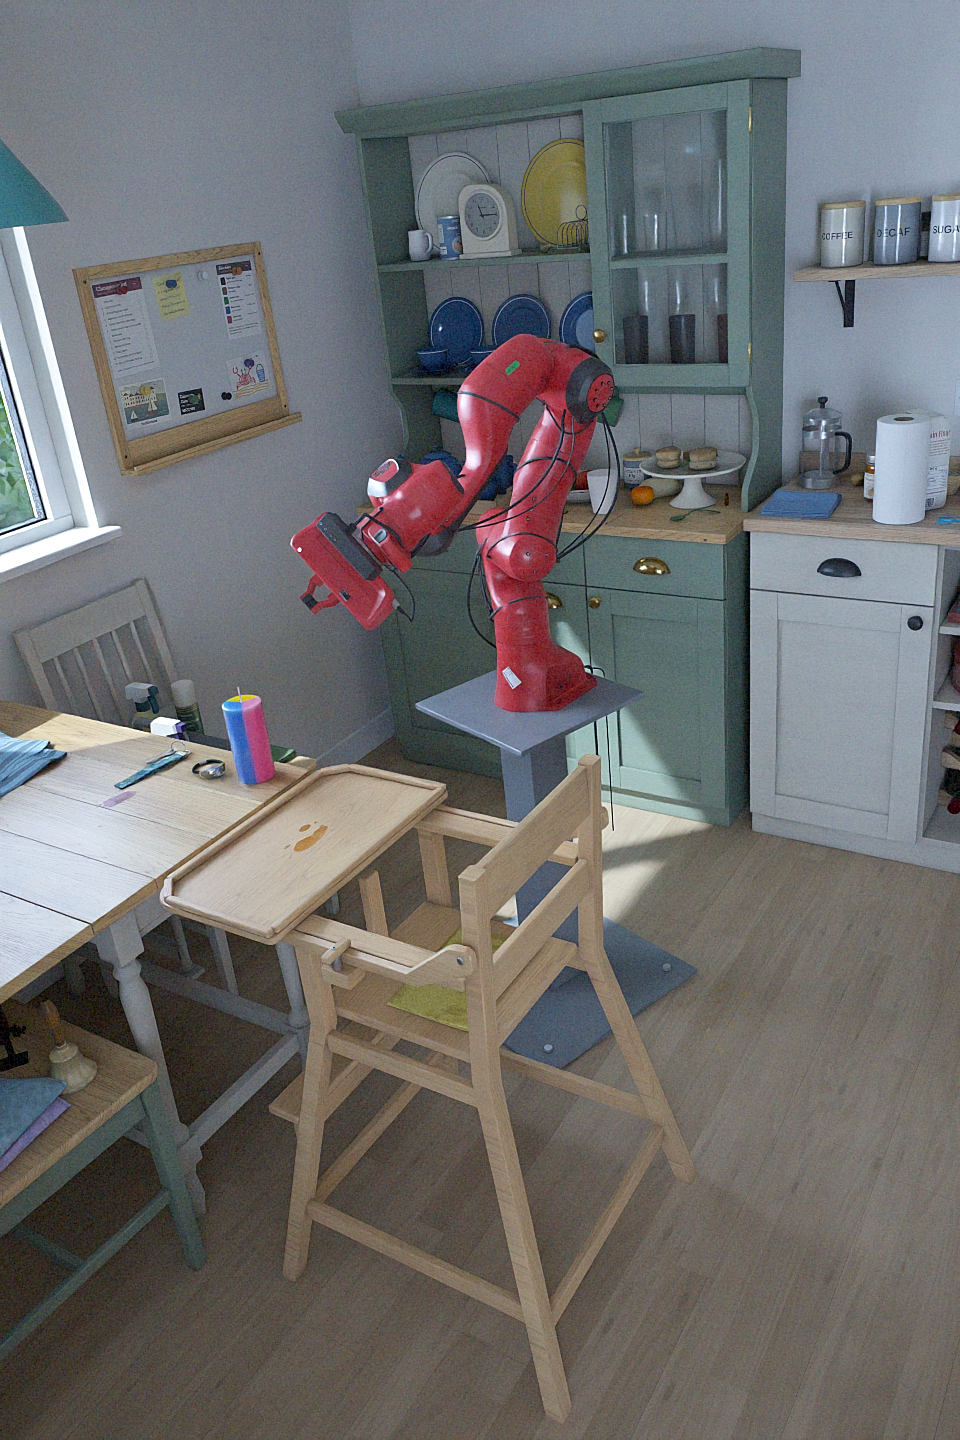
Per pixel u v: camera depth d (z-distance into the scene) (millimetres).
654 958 2665
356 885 3088
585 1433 1697
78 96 2521
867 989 2517
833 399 2951
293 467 3295
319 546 1846
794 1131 2176
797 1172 2089
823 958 2626
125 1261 2054
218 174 2893
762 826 3117
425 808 1935
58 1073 1812
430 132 3127
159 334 2800
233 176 2936
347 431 3475
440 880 1978
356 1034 2023
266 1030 2586
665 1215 2032
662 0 2768
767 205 2694
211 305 2927
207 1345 1888
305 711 3507
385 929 1880
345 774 2076
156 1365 1864
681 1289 1897
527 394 1948
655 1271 1932
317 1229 2077
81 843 1936
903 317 2782
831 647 2772
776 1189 2060
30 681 2589
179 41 2729
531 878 2492
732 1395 1728
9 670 2594
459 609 3318
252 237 3024
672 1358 1790
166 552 2937
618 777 3261
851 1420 1677
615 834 3195
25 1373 1874
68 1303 1986
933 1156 2092
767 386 2885
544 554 2098
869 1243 1941
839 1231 1968
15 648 2598
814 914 2779
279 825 1931
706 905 2854
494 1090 1612
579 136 2980
